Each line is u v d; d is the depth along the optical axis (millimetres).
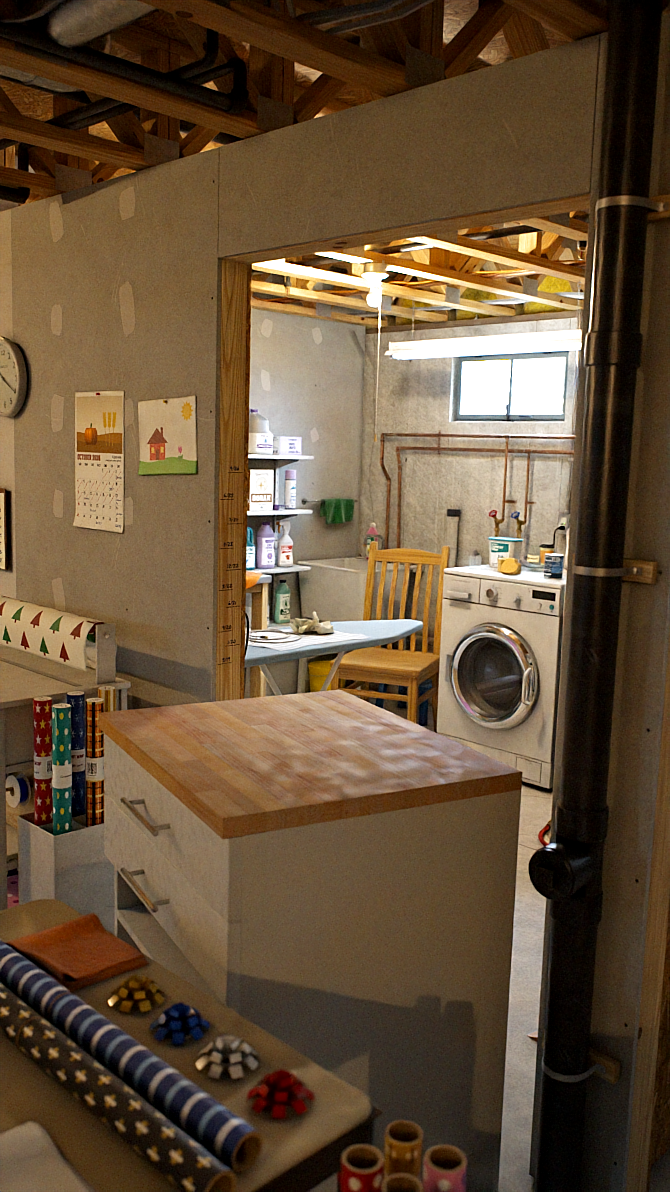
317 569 6202
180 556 2945
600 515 1856
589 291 1953
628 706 1963
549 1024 2021
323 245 2502
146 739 2200
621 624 1960
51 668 3086
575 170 1954
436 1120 2076
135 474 3074
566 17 1841
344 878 1885
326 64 2101
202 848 1874
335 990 1911
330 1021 1915
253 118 2530
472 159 2120
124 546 3146
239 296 2792
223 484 2832
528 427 5737
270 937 1826
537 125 2005
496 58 2968
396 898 1949
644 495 1905
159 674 3067
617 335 1804
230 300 2772
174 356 2891
